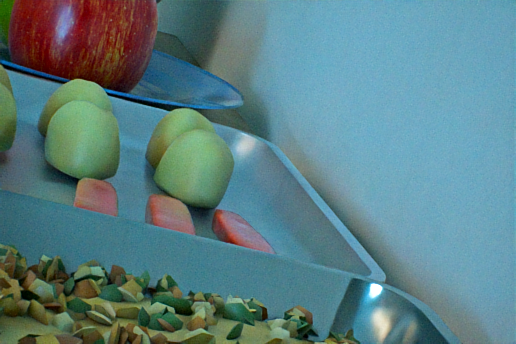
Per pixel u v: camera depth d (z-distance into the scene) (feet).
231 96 2.641
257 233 1.800
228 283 1.510
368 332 1.532
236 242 1.735
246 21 3.038
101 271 1.406
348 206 2.105
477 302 1.597
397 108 2.001
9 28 2.423
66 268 1.469
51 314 1.321
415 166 1.881
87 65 2.361
